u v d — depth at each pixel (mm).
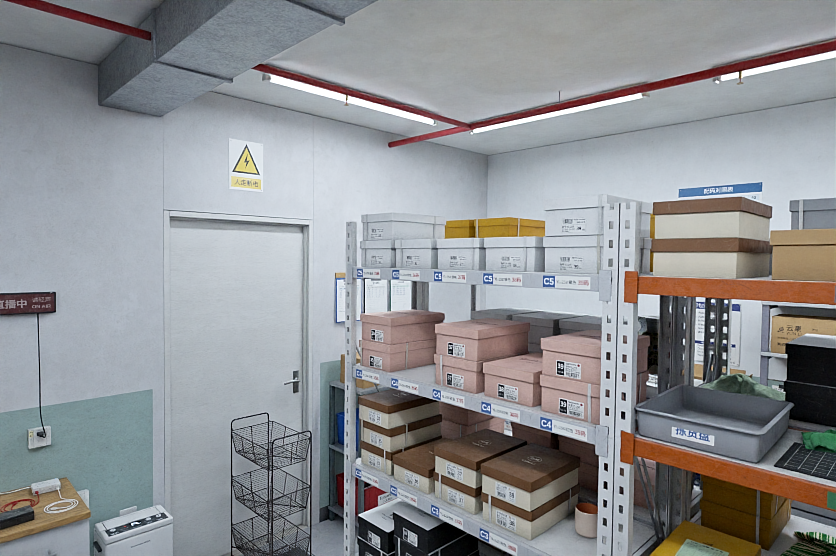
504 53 2421
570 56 2448
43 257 2497
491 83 2837
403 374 2066
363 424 2228
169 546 2690
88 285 2630
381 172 3943
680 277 1280
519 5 1961
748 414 1500
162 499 2910
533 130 3862
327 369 3654
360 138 3795
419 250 1963
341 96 2916
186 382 3039
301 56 2484
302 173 3469
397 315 2179
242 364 3277
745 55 2414
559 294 4320
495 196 4775
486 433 2068
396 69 2642
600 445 1417
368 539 2211
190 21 1772
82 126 2592
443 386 1879
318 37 2267
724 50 2359
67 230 2561
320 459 3636
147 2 1969
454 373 1846
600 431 1416
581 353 1492
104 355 2689
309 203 3513
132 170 2754
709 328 2006
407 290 4140
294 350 3533
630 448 1358
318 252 3574
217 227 3139
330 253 3643
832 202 1454
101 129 2649
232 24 1696
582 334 1683
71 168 2565
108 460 2716
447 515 1831
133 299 2777
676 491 1680
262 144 3260
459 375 1829
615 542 1393
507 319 2258
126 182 2736
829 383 1477
